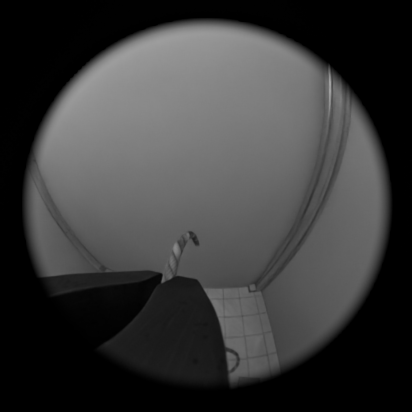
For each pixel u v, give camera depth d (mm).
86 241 281
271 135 110
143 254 260
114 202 174
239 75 76
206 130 114
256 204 163
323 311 82
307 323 100
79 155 122
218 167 137
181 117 106
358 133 51
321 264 118
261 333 191
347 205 84
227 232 196
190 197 162
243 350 156
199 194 158
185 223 189
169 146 124
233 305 292
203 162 134
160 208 175
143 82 79
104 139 114
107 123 102
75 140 107
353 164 69
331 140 82
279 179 139
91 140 112
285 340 127
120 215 190
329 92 56
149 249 243
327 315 71
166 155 130
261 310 259
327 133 85
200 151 127
